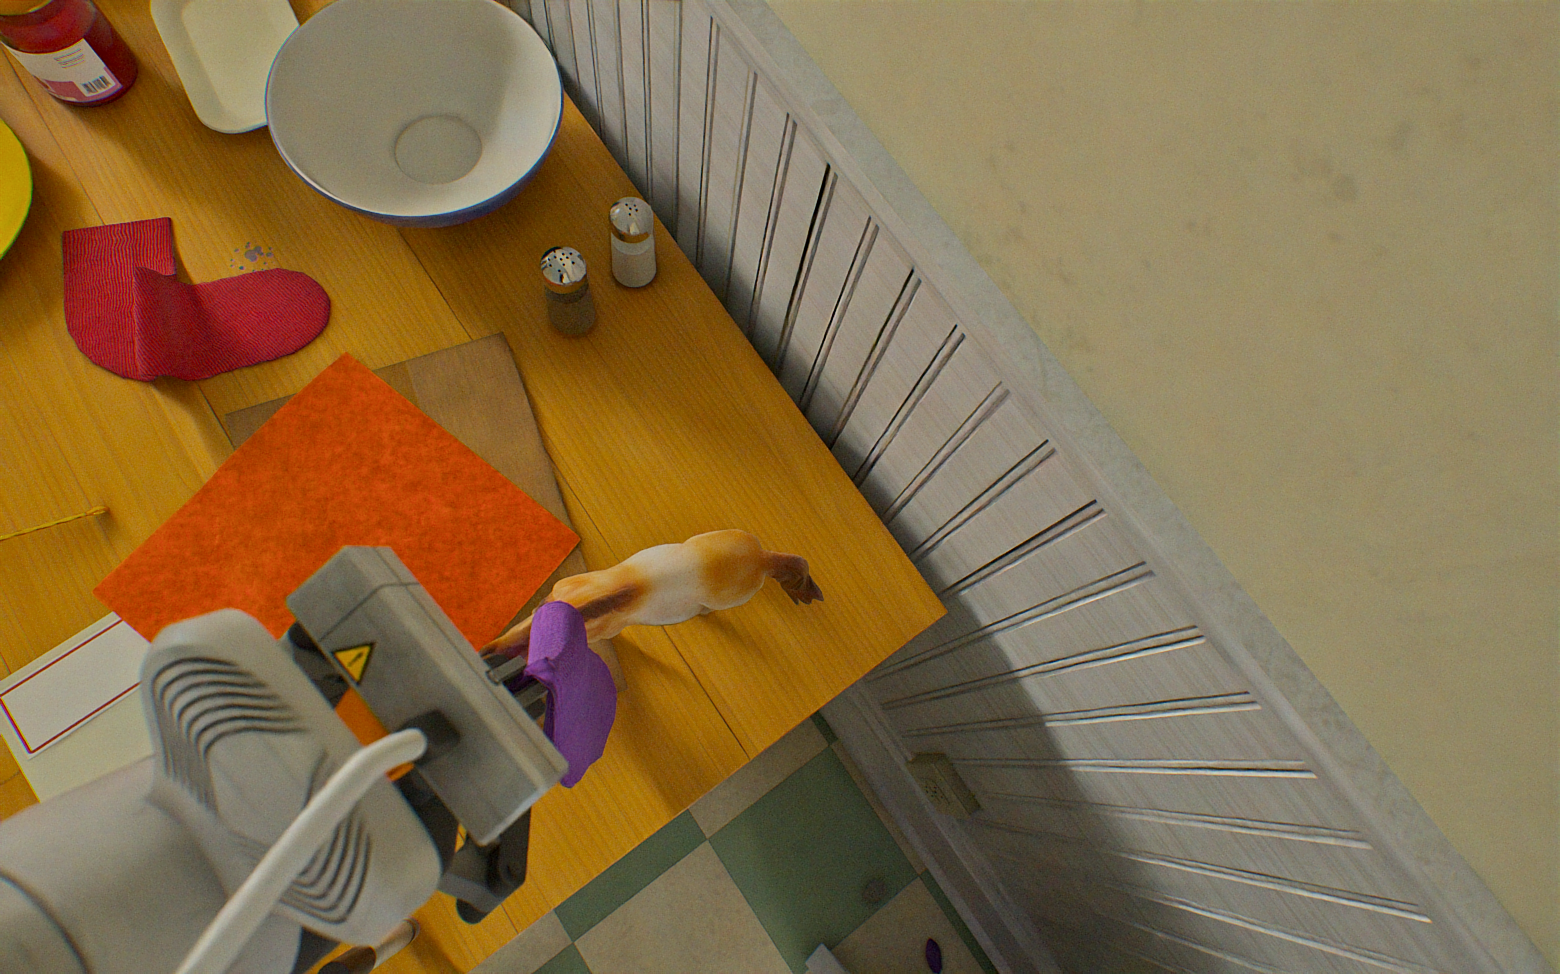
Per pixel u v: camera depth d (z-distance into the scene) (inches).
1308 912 20.58
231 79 29.13
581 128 30.48
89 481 25.02
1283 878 20.79
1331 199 11.13
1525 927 15.19
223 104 28.82
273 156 28.76
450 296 28.02
